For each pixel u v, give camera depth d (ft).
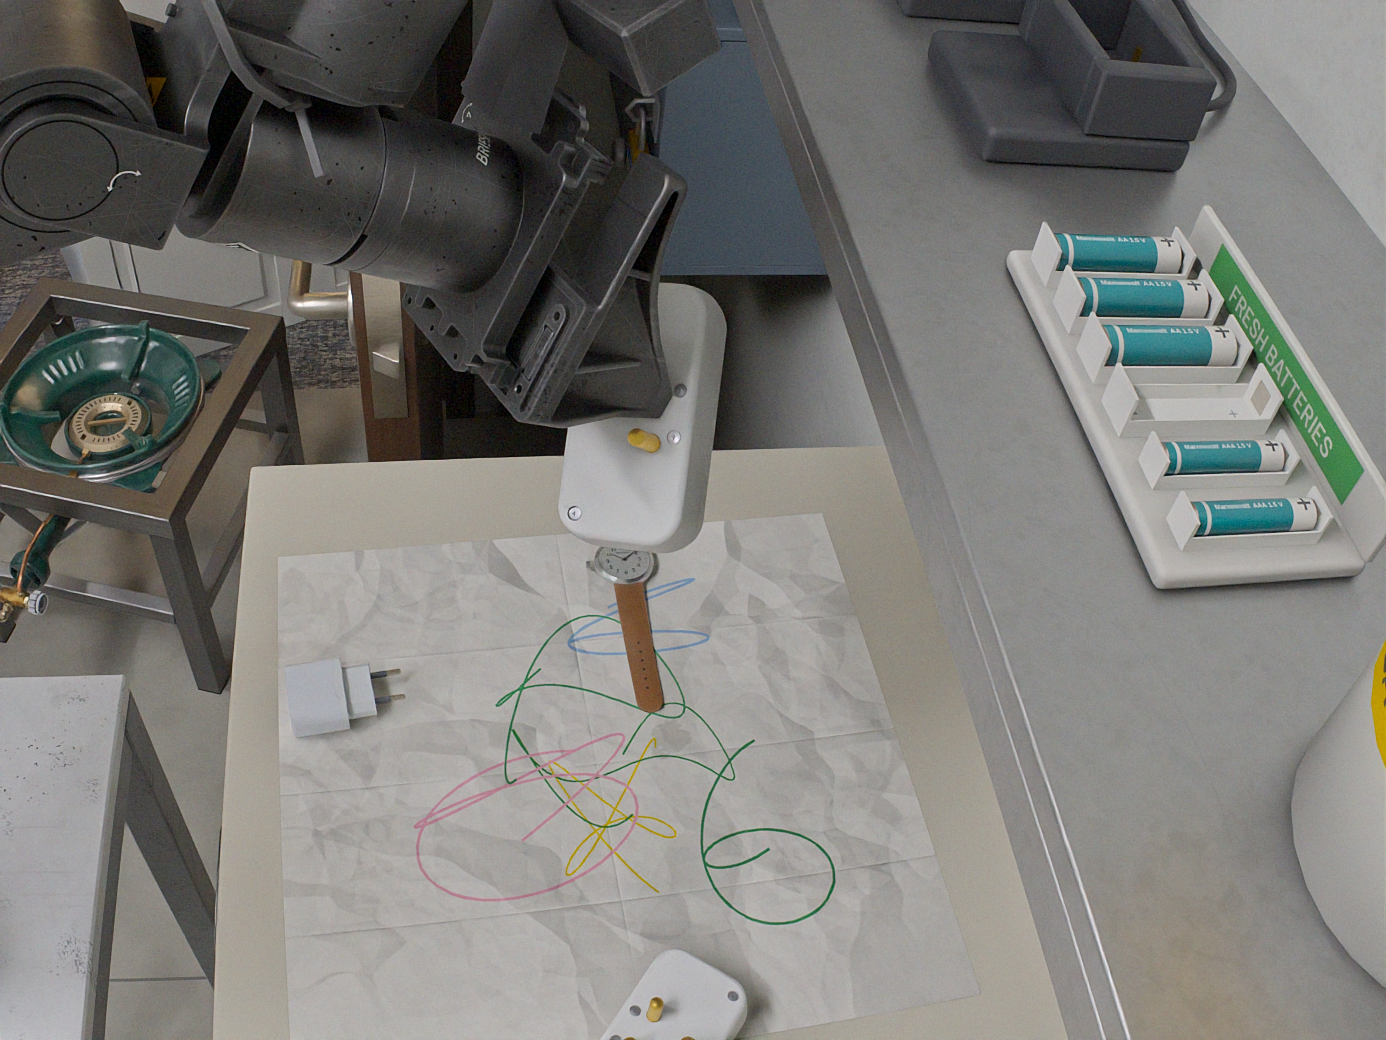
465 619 2.800
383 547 2.903
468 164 1.391
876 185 1.608
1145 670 1.156
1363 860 0.939
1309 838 1.014
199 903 3.085
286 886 2.352
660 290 1.768
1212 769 1.092
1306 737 1.124
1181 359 1.362
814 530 3.076
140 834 2.798
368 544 2.903
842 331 4.313
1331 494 1.289
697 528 1.794
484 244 1.427
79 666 6.113
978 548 1.230
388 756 2.561
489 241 1.428
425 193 1.350
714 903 2.435
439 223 1.376
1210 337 1.364
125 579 6.486
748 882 2.471
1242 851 1.041
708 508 3.085
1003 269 1.524
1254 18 1.949
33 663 6.087
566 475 1.787
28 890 2.176
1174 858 1.031
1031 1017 2.342
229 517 6.830
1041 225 1.595
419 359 3.474
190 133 1.137
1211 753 1.103
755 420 5.629
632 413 1.693
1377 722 0.930
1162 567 1.207
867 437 4.101
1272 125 1.862
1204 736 1.114
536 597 2.860
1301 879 1.027
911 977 2.375
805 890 2.473
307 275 3.355
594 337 1.564
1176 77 1.602
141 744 2.597
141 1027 5.019
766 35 1.892
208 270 7.209
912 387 1.368
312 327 7.862
